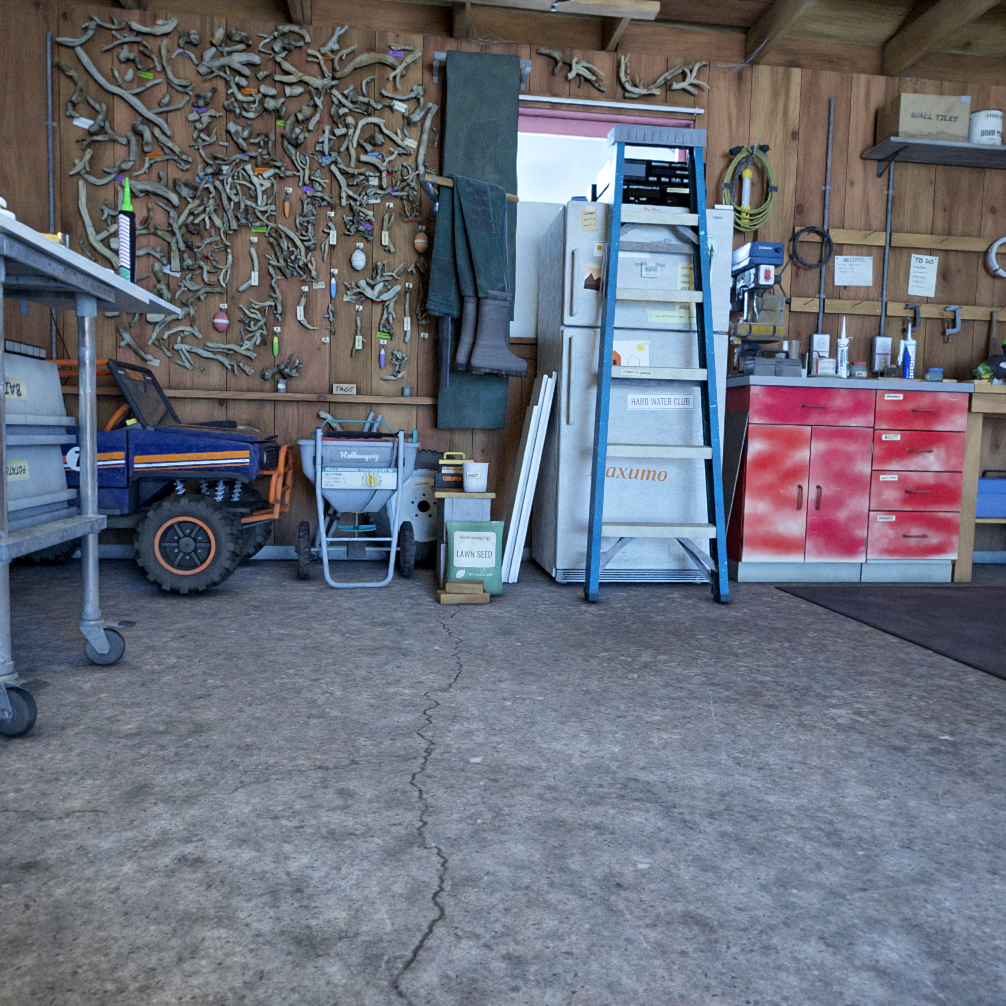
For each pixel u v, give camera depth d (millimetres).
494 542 3266
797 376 3654
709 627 2812
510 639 2576
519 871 1203
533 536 4091
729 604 3218
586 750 1676
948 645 2620
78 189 3760
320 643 2469
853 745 1742
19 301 3808
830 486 3724
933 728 1860
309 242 3899
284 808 1385
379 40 3917
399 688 2052
